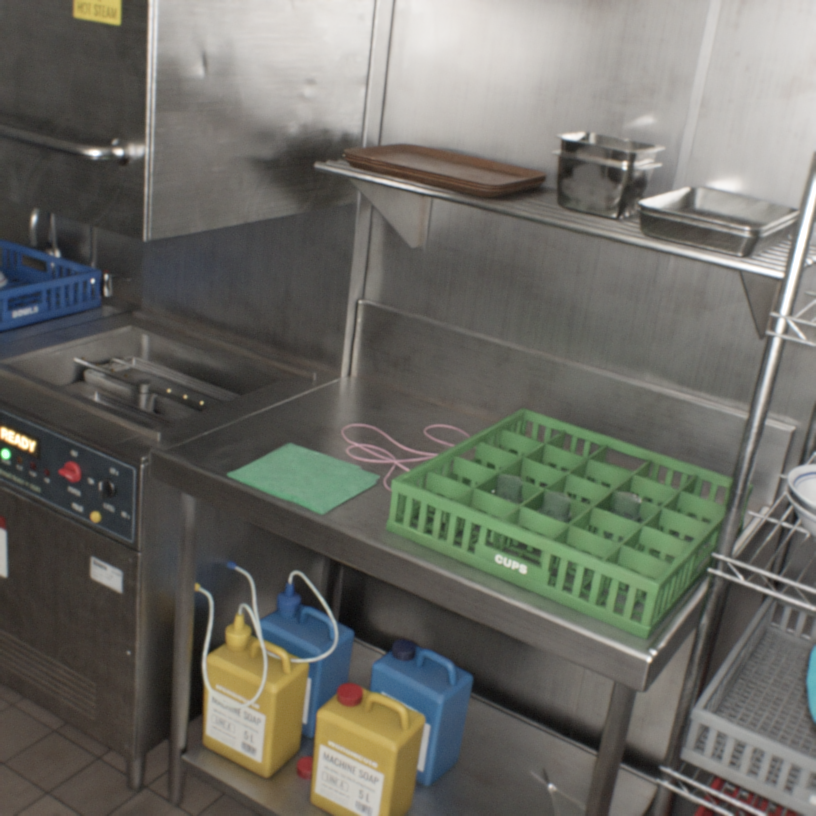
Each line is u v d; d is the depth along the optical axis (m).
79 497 2.229
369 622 2.872
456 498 1.904
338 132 2.352
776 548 2.199
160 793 2.467
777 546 2.195
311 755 2.420
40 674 2.460
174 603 2.322
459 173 2.184
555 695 2.614
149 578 2.225
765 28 1.989
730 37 2.025
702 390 2.226
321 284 2.600
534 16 2.215
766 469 2.166
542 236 2.329
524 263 2.367
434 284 2.502
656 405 2.256
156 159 1.916
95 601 2.289
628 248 2.233
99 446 2.156
